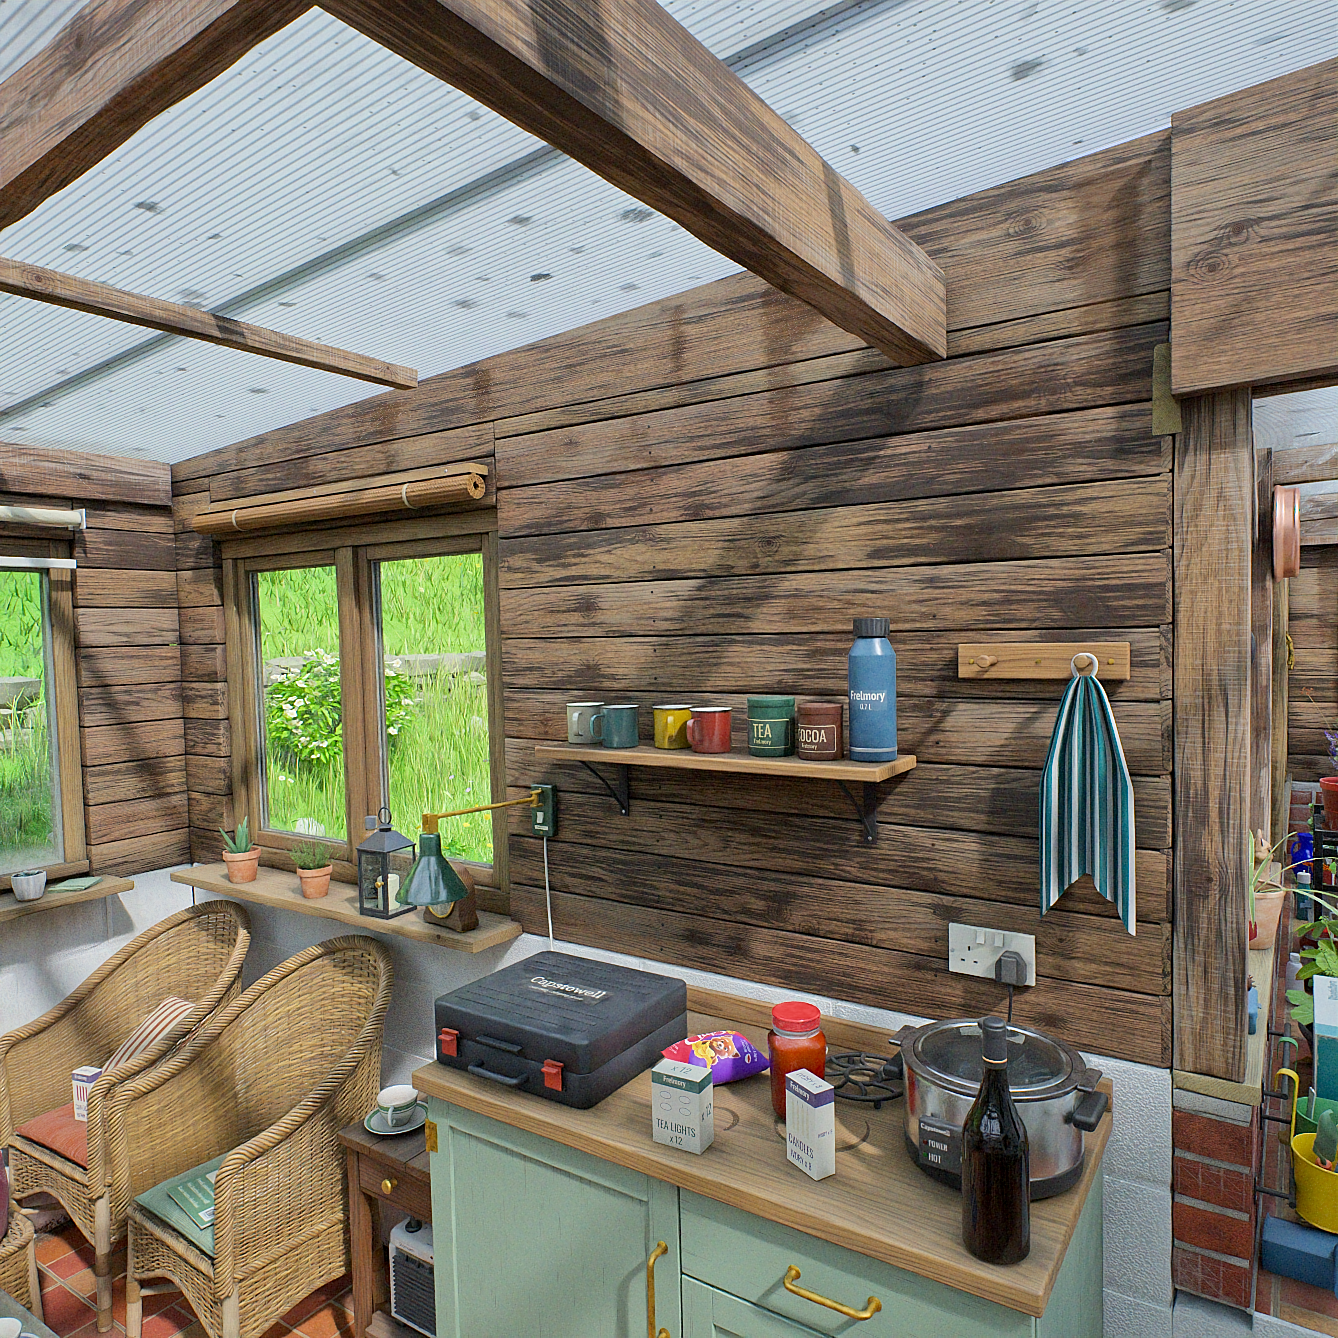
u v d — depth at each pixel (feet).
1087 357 4.985
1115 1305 5.162
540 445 7.097
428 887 6.339
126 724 9.527
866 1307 4.212
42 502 8.875
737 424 6.162
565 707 7.099
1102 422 4.963
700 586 6.384
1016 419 5.272
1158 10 3.828
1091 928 5.129
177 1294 8.083
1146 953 4.984
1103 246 4.908
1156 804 4.917
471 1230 5.650
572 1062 5.216
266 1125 8.215
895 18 3.751
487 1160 5.541
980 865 5.441
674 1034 5.910
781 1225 4.431
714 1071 5.347
